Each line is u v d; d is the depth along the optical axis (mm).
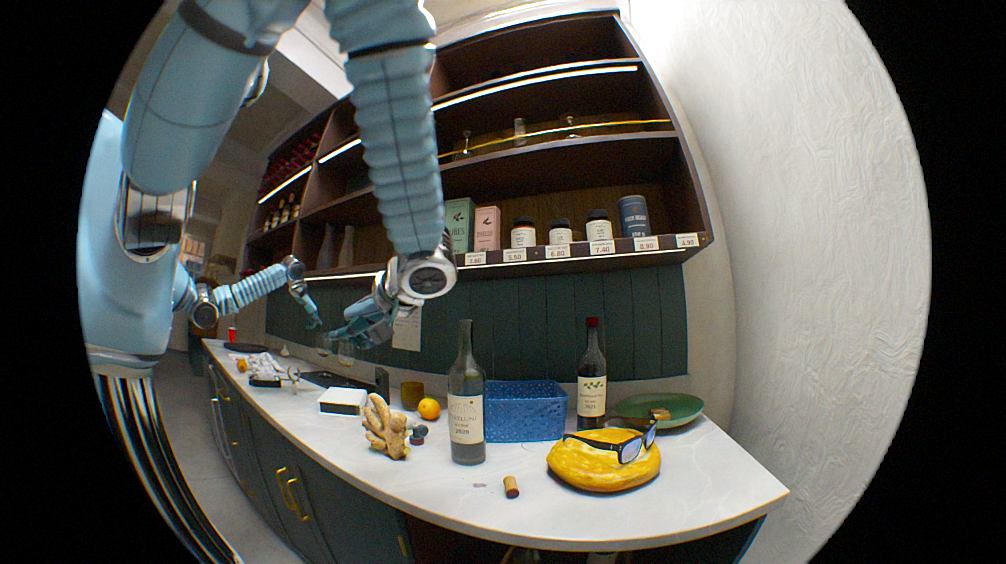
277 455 417
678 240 519
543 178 844
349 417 581
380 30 106
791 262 361
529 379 828
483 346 904
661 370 699
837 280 201
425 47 131
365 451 413
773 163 379
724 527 125
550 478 364
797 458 185
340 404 586
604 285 817
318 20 920
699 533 138
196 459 465
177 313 2132
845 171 145
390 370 1001
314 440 395
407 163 186
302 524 350
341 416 574
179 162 72
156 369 975
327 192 1239
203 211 2646
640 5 784
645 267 786
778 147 342
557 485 339
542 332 850
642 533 175
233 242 2297
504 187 906
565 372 797
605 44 898
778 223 403
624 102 861
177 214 101
